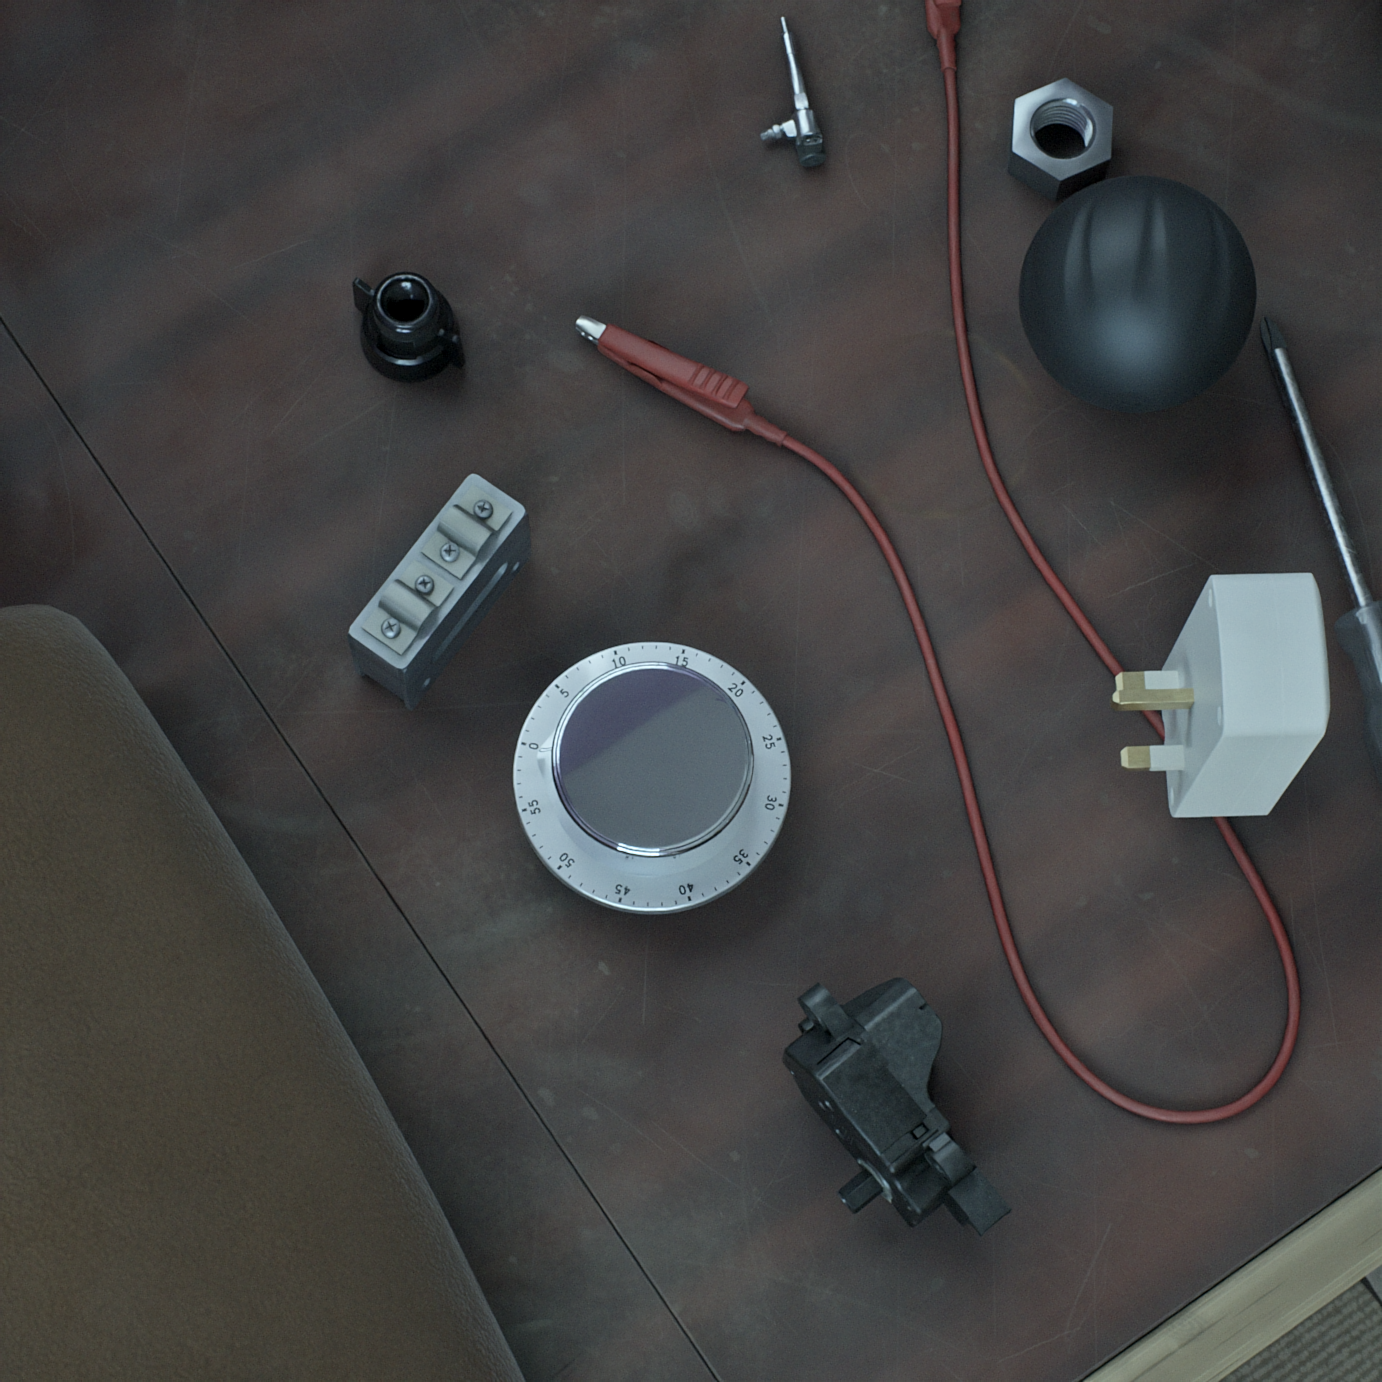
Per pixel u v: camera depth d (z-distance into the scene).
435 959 1.043
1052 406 1.096
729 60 1.127
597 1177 1.026
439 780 1.058
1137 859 1.055
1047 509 1.086
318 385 1.093
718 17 1.131
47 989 0.943
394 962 1.042
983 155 1.119
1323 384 1.099
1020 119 1.105
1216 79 1.128
